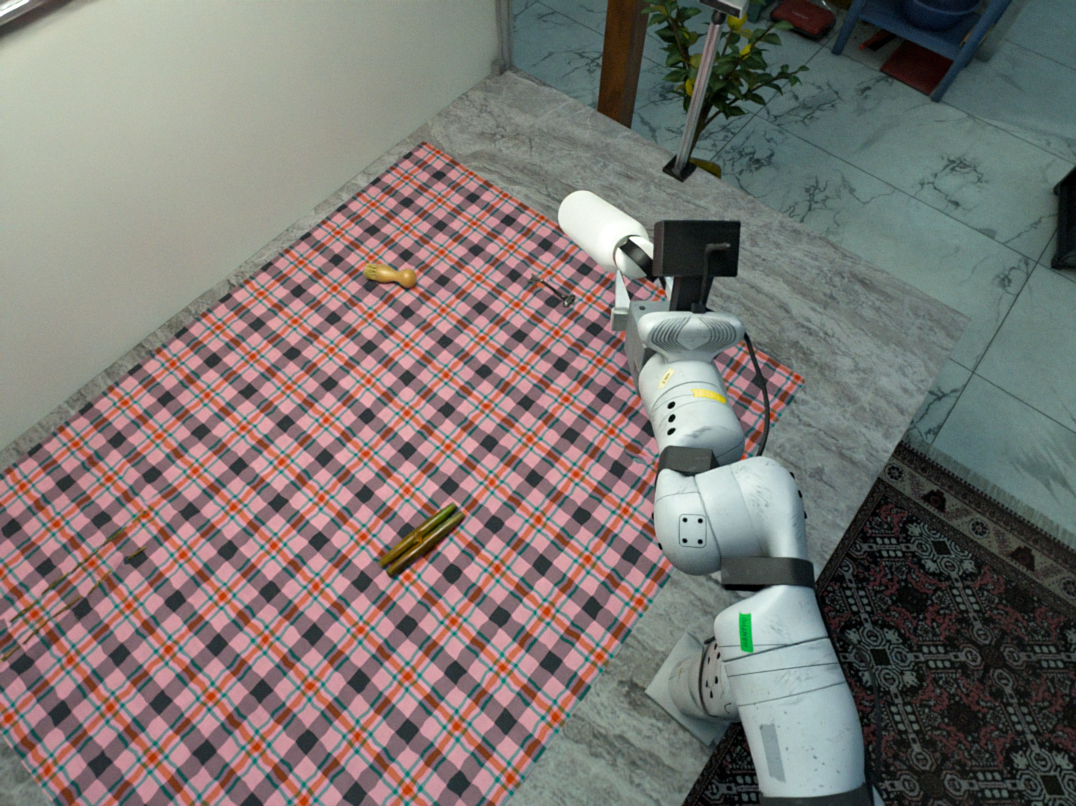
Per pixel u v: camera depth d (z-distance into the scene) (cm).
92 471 114.5
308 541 109.2
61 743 94.8
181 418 119.2
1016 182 245.8
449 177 148.4
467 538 109.7
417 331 128.9
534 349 127.2
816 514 112.4
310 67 121.6
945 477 189.1
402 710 97.4
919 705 160.9
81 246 106.3
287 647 101.4
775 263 137.9
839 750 35.7
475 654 101.2
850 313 132.1
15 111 87.8
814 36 280.3
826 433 119.6
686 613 104.5
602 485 114.3
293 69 118.9
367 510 111.8
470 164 150.5
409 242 139.4
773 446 118.3
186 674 99.4
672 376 54.0
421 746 95.3
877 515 183.6
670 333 53.4
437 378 124.0
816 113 262.3
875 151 252.6
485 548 109.0
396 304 131.8
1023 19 293.5
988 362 208.4
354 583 106.0
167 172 110.9
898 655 166.3
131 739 95.2
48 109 90.9
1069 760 155.5
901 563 177.3
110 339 121.2
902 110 263.8
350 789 92.6
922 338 129.5
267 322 129.5
